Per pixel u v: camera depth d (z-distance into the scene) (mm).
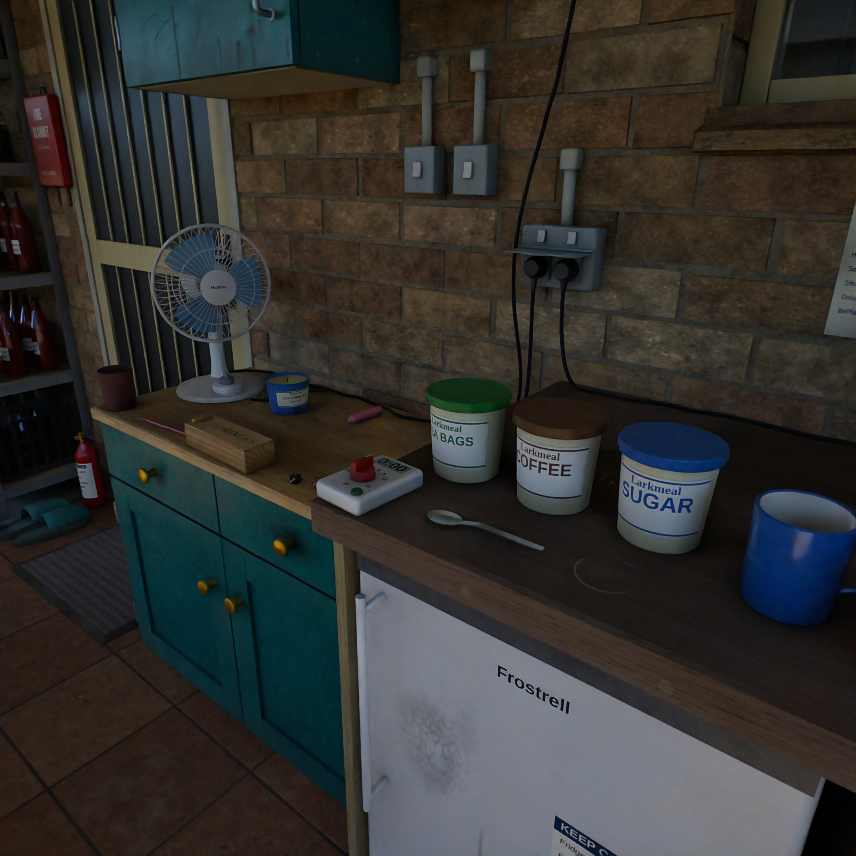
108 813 1349
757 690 475
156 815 1346
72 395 2700
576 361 1190
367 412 1406
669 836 599
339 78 1199
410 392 1474
